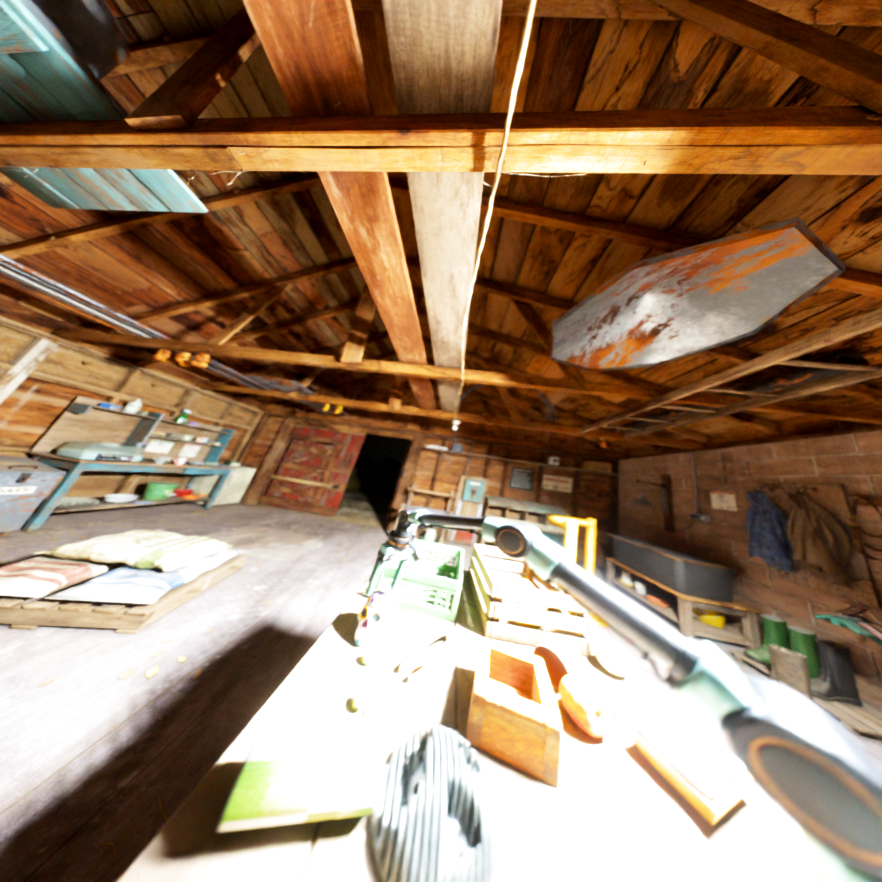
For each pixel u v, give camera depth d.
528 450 4.008
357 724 0.292
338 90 0.520
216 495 3.362
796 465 1.798
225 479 3.439
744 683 0.193
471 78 0.480
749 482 2.056
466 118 0.516
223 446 3.632
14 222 1.483
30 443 2.160
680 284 1.001
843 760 0.140
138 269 1.898
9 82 0.592
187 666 0.971
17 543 1.693
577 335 1.282
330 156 0.573
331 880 0.211
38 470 1.839
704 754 0.355
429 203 0.712
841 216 0.957
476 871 0.218
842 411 1.452
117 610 1.108
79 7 0.597
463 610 0.684
